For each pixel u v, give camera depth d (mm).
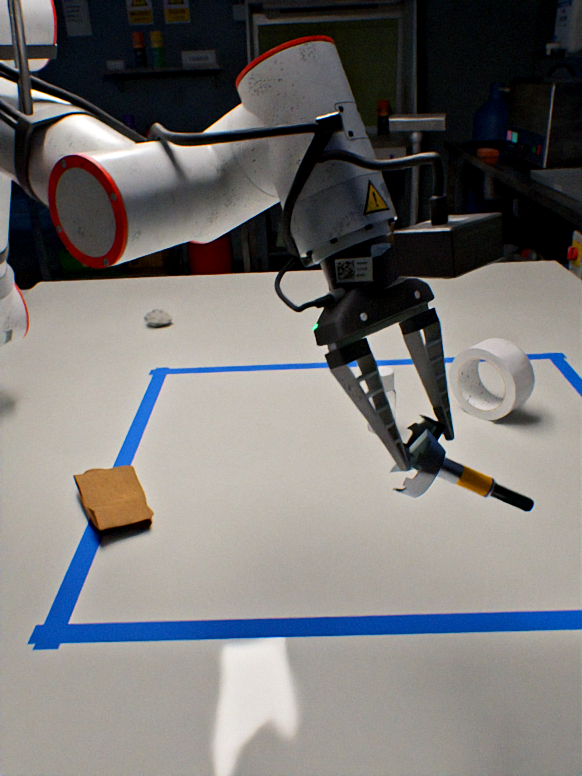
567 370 1091
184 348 1249
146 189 461
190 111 4215
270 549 722
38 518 791
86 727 536
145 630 625
